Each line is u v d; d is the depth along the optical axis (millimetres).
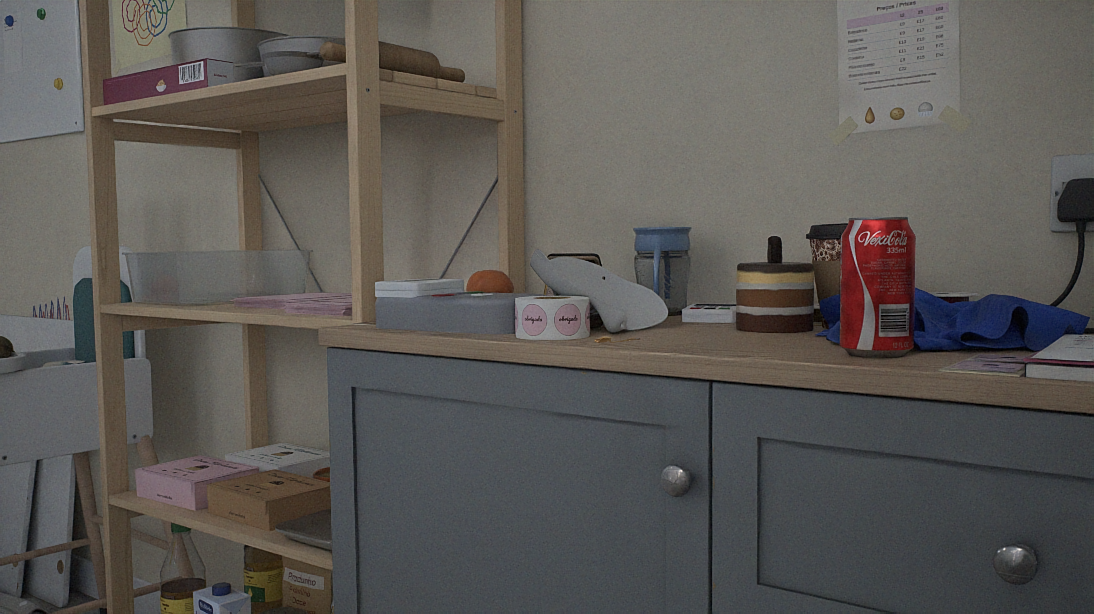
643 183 1451
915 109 1205
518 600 1054
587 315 1056
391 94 1341
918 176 1209
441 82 1442
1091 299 1103
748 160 1346
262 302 1576
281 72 1425
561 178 1541
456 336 1084
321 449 1943
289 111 1664
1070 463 714
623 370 941
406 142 1744
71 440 1931
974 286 1178
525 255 1596
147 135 1790
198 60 1530
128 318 1773
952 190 1186
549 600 1028
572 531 1003
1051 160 1112
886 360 837
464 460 1089
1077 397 704
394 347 1132
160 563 2334
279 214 1944
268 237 2002
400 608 1169
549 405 1005
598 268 1208
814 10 1276
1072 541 721
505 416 1049
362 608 1211
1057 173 1107
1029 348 885
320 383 1932
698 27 1379
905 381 778
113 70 2317
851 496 821
